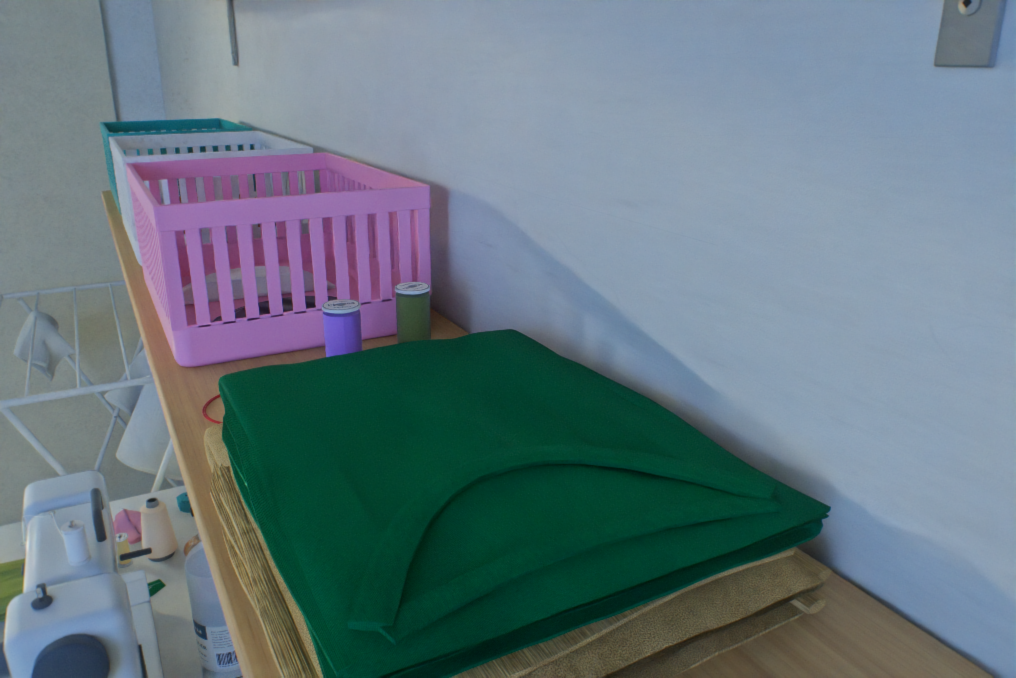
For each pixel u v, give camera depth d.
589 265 0.477
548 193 0.506
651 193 0.414
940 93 0.267
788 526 0.294
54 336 2.108
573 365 0.448
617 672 0.255
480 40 0.554
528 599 0.252
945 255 0.275
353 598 0.251
